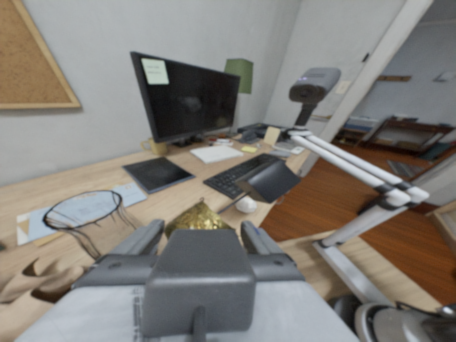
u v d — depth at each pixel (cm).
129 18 45.6
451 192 122.3
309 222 120.2
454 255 103.2
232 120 81.2
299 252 41.9
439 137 252.1
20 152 42.5
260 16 86.9
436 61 231.3
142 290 5.3
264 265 7.3
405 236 114.9
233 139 99.3
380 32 98.6
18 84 35.8
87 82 45.7
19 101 37.2
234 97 71.8
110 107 53.5
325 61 120.3
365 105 301.7
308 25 114.5
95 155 57.7
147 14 48.3
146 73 37.6
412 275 88.8
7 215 33.5
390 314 22.2
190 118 56.9
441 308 18.1
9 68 33.9
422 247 107.1
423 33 224.4
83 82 45.0
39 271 24.5
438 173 120.3
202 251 5.3
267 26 96.1
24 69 35.4
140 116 63.3
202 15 61.6
